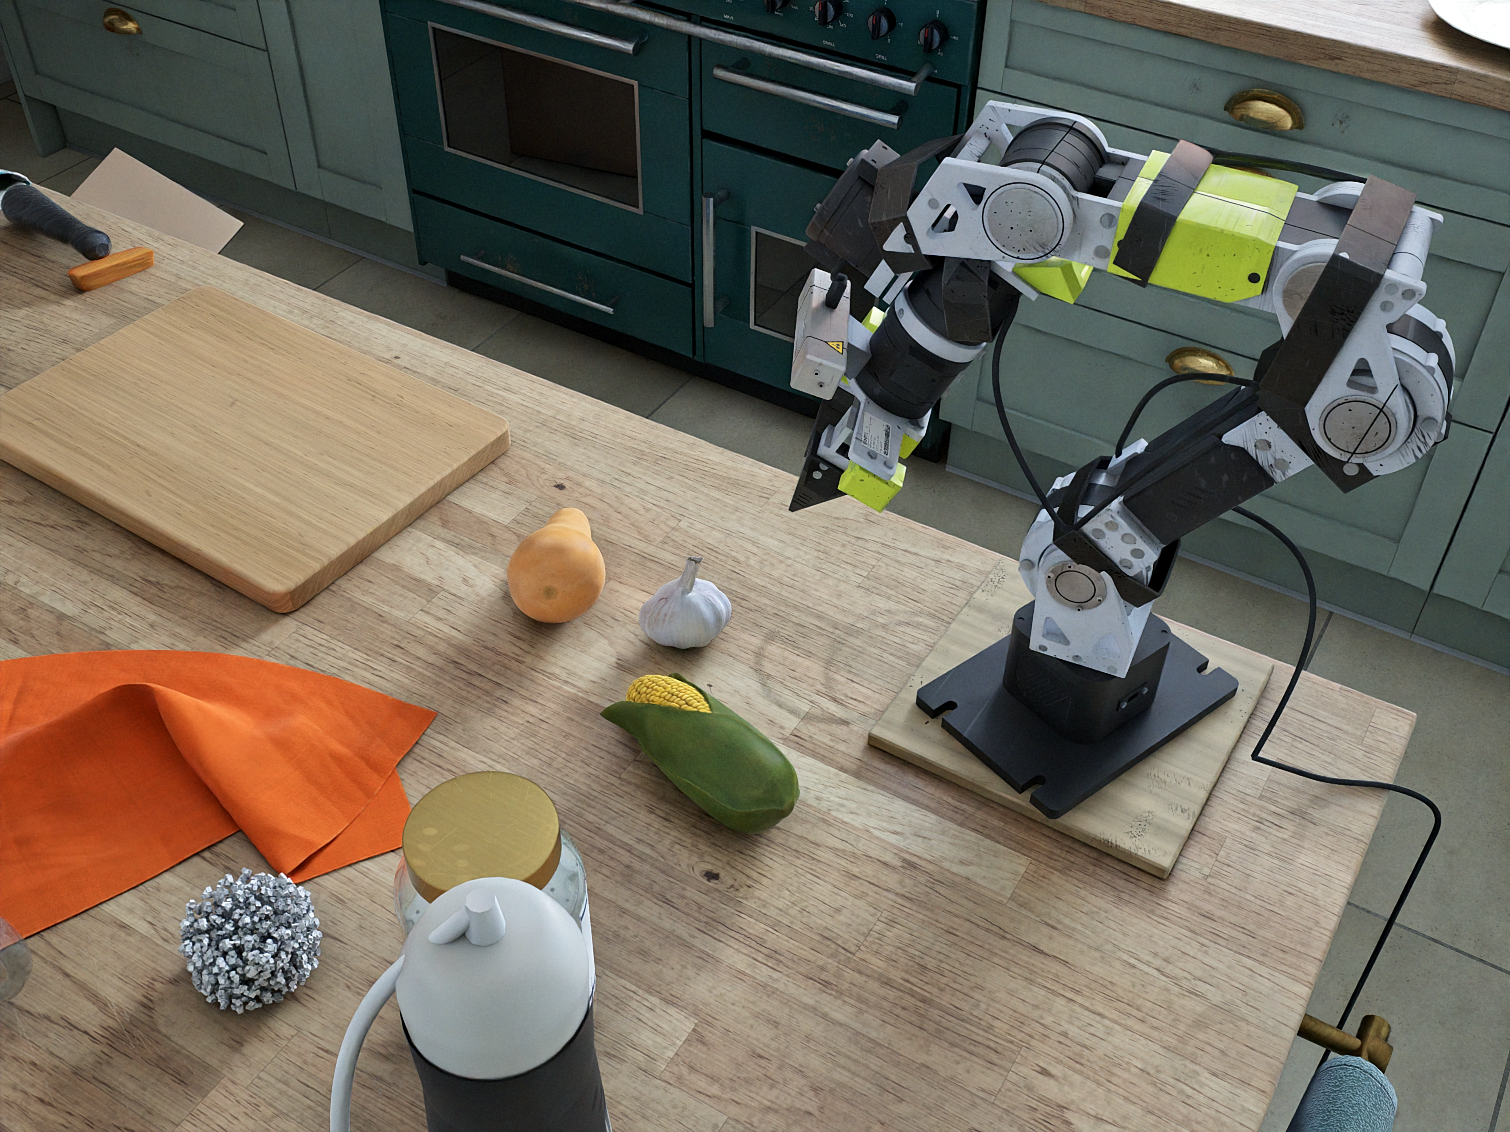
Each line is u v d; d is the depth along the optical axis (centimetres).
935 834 96.0
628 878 93.2
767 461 270.7
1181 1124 82.0
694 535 116.7
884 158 84.4
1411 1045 188.0
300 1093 82.5
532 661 106.6
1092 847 95.5
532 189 271.6
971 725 100.1
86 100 326.9
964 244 81.0
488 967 42.9
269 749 98.4
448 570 113.3
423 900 80.5
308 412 123.6
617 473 122.0
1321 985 194.0
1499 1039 188.8
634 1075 83.6
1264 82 196.6
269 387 126.1
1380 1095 93.8
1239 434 82.6
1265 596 247.0
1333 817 97.6
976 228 80.1
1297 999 87.8
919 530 117.5
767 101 234.9
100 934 89.7
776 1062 84.3
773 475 122.2
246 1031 85.2
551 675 105.6
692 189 253.7
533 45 252.6
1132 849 94.0
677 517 118.2
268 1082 83.0
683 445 124.8
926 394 88.0
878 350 89.2
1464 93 181.9
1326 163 197.6
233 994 84.7
